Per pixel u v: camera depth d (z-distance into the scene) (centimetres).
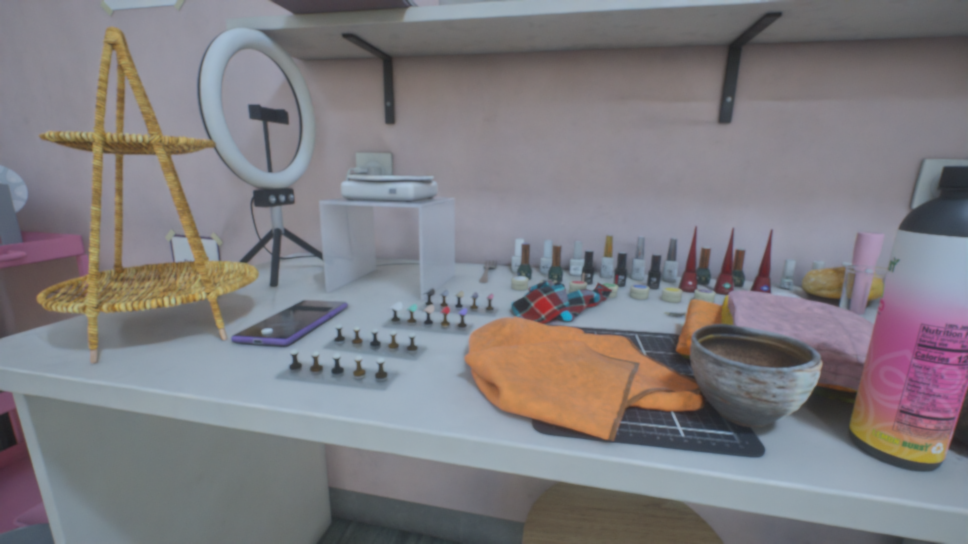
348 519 118.1
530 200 86.9
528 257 78.3
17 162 112.8
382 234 95.6
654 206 82.2
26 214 116.5
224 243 105.1
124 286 55.4
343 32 70.5
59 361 43.9
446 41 74.5
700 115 77.0
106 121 103.9
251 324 55.0
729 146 77.2
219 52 61.7
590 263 76.0
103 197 109.6
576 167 83.6
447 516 110.6
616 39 71.6
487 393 37.9
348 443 35.4
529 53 80.5
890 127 71.5
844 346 37.5
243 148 97.9
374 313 59.9
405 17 64.6
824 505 28.2
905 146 71.7
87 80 102.3
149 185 105.7
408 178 65.5
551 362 40.2
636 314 61.5
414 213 92.9
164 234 108.3
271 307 61.6
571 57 79.2
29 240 111.4
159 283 57.5
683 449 31.6
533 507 65.9
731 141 76.9
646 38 70.7
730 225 80.2
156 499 65.7
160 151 44.5
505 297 68.5
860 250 61.1
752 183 77.8
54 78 104.2
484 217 89.8
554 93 81.2
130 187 107.1
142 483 63.3
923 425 28.9
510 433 33.3
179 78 97.1
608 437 31.8
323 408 36.3
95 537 57.4
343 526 115.8
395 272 83.3
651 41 72.3
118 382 39.9
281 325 51.8
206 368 43.0
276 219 76.6
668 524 63.4
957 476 29.4
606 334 53.0
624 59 77.4
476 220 90.3
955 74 68.1
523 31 68.3
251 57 92.3
